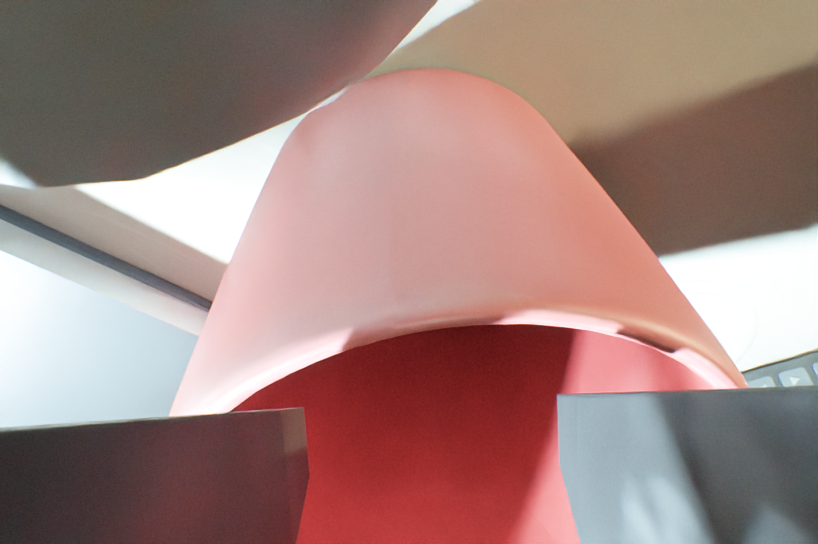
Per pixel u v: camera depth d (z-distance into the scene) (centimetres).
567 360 20.2
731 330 25.9
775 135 20.9
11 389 22.8
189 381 12.9
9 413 23.5
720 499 6.1
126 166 5.2
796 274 24.4
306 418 19.7
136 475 6.2
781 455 5.2
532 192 13.7
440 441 20.8
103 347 22.0
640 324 11.3
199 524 7.3
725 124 20.6
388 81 18.0
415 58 18.7
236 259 15.2
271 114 5.2
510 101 18.0
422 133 15.3
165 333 21.8
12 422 23.8
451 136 15.2
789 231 23.2
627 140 20.7
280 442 9.4
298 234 13.6
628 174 21.4
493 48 18.7
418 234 12.3
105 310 21.1
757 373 27.0
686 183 21.8
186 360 22.6
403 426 21.0
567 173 15.3
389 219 12.8
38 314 21.0
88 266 21.0
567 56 19.0
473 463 20.3
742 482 5.7
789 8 18.6
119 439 6.0
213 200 20.9
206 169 20.3
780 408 5.2
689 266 23.9
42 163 5.1
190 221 21.3
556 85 19.5
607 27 18.5
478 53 18.7
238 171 20.4
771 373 26.8
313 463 19.2
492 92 18.0
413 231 12.4
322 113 18.0
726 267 24.0
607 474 8.5
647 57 19.1
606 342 18.8
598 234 13.2
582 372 19.6
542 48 18.8
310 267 12.5
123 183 20.4
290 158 17.0
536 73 19.2
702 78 19.6
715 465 6.1
